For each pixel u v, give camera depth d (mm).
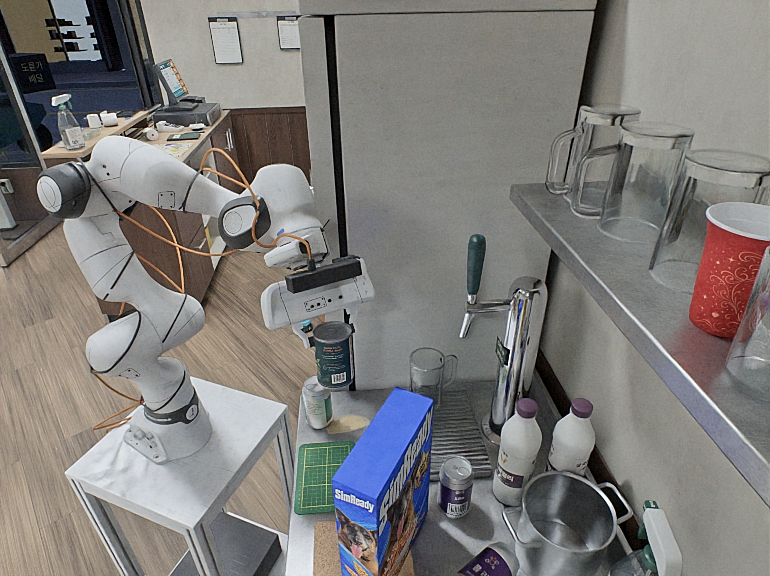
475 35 879
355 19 850
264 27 3901
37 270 3716
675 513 773
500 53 898
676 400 757
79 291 3438
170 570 1749
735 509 647
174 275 2904
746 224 447
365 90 913
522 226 1089
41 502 1993
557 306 1185
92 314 3184
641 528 711
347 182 1003
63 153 2485
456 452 1099
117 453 1204
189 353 2821
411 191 1024
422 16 856
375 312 1178
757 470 337
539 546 783
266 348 2851
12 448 2236
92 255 1007
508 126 970
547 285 1239
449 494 920
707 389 392
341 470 693
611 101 895
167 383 1092
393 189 1019
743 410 371
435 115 947
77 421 2376
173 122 3577
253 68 4050
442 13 858
